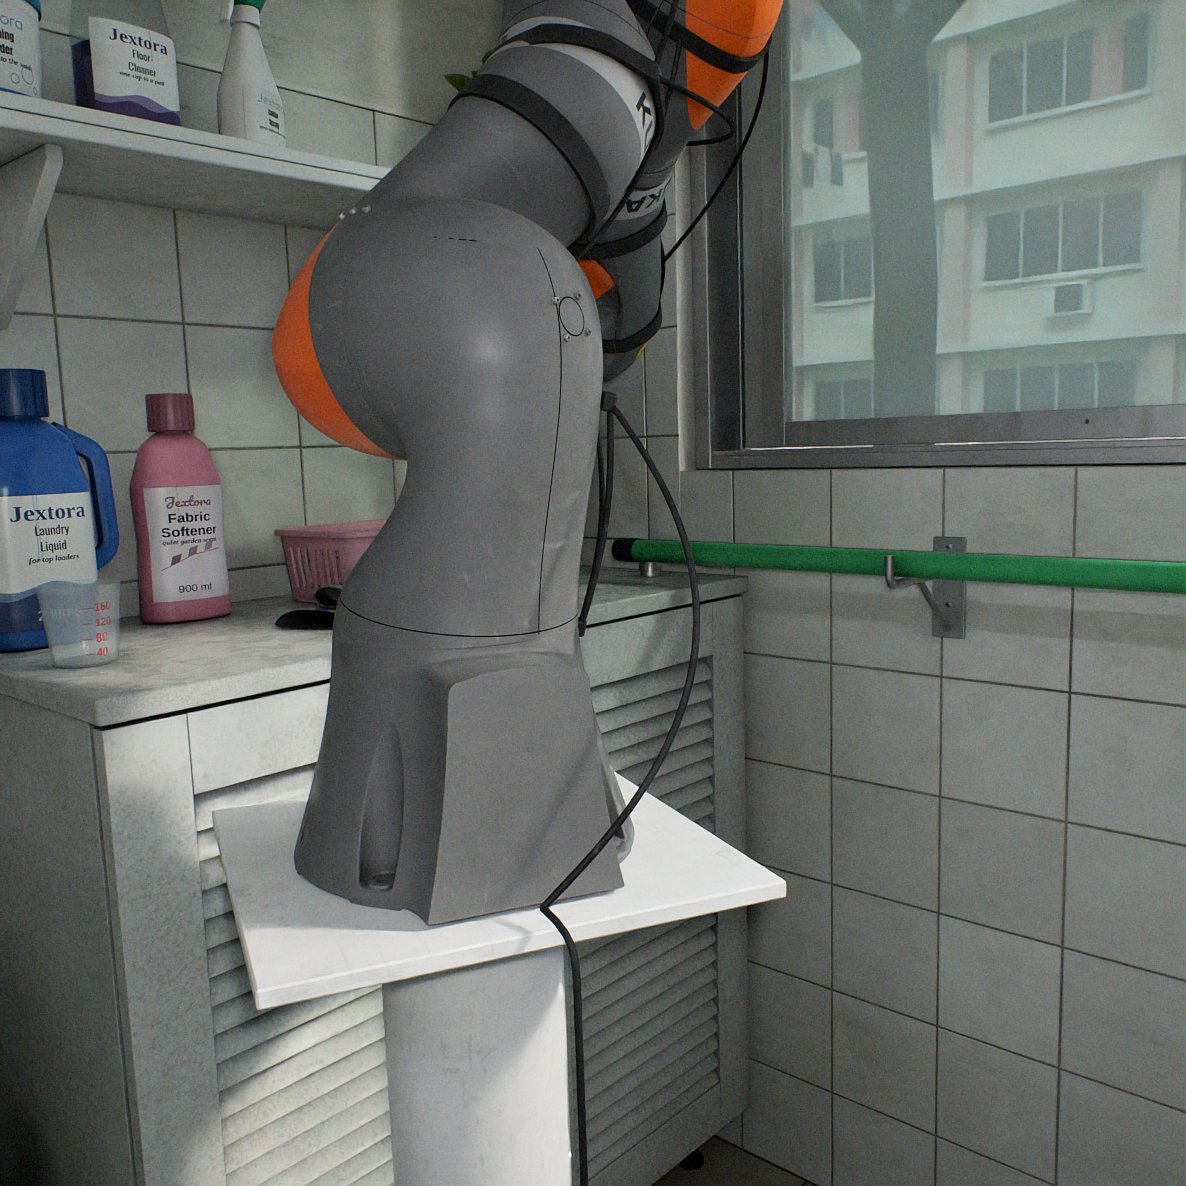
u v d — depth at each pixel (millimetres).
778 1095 1574
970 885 1335
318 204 1291
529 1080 768
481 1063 751
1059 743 1242
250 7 1243
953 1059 1380
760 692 1509
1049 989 1285
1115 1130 1253
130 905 878
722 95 955
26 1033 1052
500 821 659
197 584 1226
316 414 742
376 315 666
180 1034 918
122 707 856
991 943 1326
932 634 1323
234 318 1363
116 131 1025
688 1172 1585
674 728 655
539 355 662
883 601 1367
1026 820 1278
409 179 753
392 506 1561
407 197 740
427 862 663
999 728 1287
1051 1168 1310
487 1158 761
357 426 725
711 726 1458
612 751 1323
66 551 1090
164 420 1200
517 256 663
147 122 1046
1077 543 1201
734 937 1524
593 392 704
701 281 1533
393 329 662
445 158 758
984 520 1268
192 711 907
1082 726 1222
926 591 1254
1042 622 1238
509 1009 753
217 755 925
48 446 1078
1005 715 1280
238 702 937
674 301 1526
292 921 671
